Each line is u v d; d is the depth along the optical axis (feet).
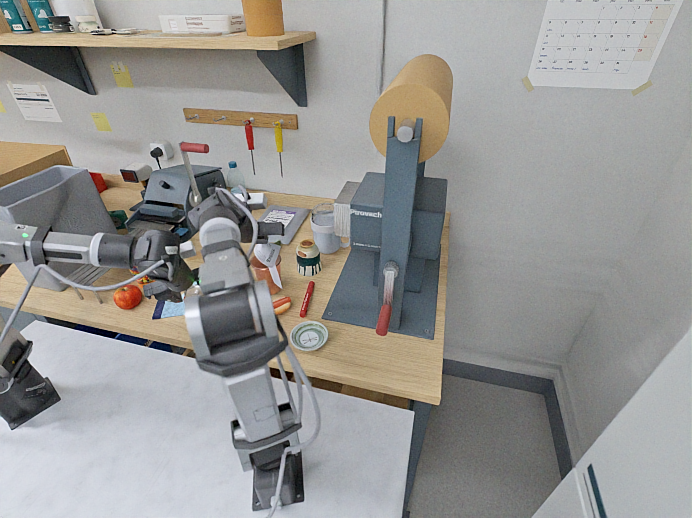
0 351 2.172
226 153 4.647
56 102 4.869
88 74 4.490
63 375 2.700
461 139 3.793
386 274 2.465
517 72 3.318
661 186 3.564
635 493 1.228
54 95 4.810
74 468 2.162
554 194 3.878
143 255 1.952
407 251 2.495
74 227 3.487
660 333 3.289
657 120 3.257
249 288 1.328
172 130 4.654
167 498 2.026
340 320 3.090
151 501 2.015
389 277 2.474
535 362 5.400
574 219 3.981
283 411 1.814
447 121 2.005
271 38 2.941
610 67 3.116
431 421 5.401
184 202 4.023
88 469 2.156
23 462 2.193
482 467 4.866
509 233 4.281
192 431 2.338
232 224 1.704
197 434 2.322
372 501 2.002
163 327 3.075
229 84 4.095
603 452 1.451
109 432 2.339
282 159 4.486
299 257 3.516
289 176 4.605
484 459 4.950
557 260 4.325
